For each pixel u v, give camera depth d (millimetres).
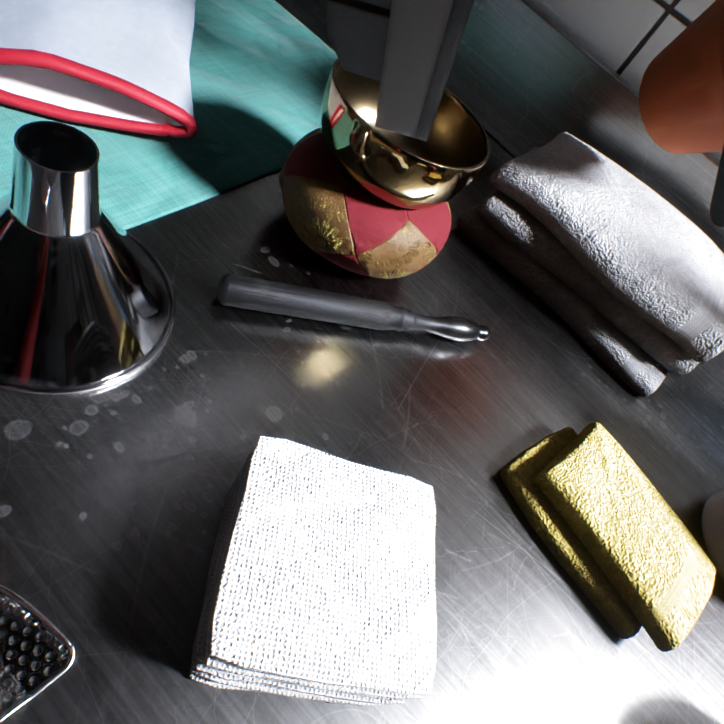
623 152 455
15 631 165
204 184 311
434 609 185
